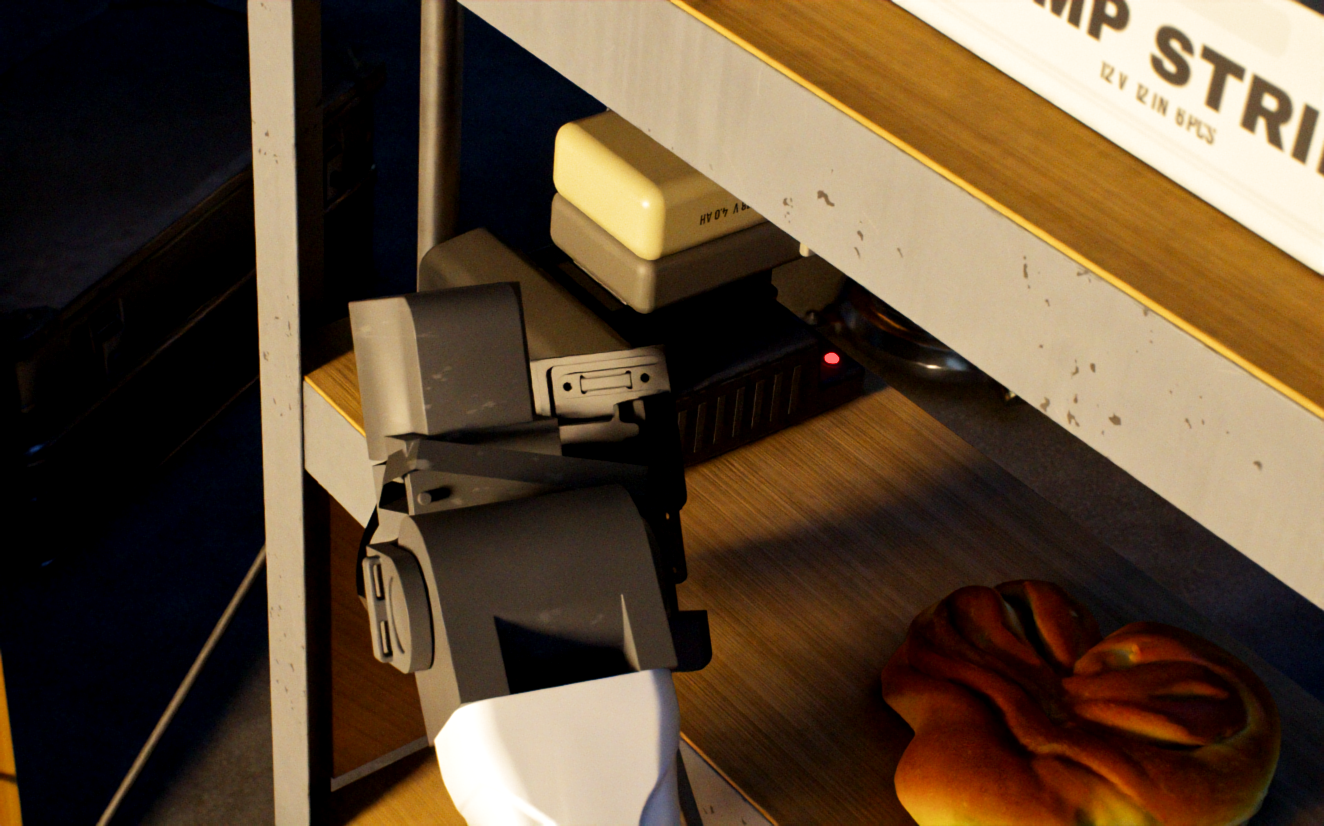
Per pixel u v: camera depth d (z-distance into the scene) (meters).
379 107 3.747
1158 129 0.683
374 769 2.563
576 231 1.030
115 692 2.632
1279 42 0.635
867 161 0.707
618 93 0.801
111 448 2.835
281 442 1.120
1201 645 0.902
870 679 0.943
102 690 2.633
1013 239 0.666
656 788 0.660
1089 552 1.019
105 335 2.739
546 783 0.652
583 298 1.034
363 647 1.245
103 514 2.862
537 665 0.676
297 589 1.163
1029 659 0.894
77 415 2.735
